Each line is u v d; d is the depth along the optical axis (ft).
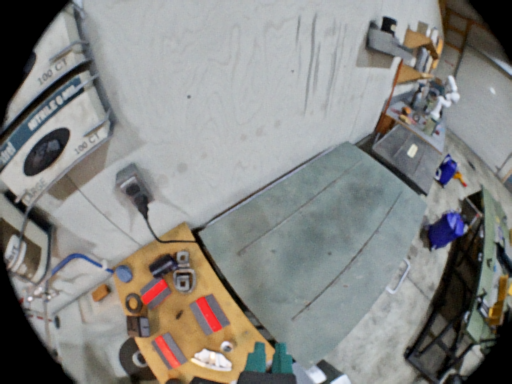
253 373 0.193
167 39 0.676
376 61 2.174
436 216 5.026
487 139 7.016
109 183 0.979
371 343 2.787
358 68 2.024
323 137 2.670
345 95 2.286
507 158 5.306
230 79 1.162
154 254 1.547
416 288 3.514
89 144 0.571
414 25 2.049
